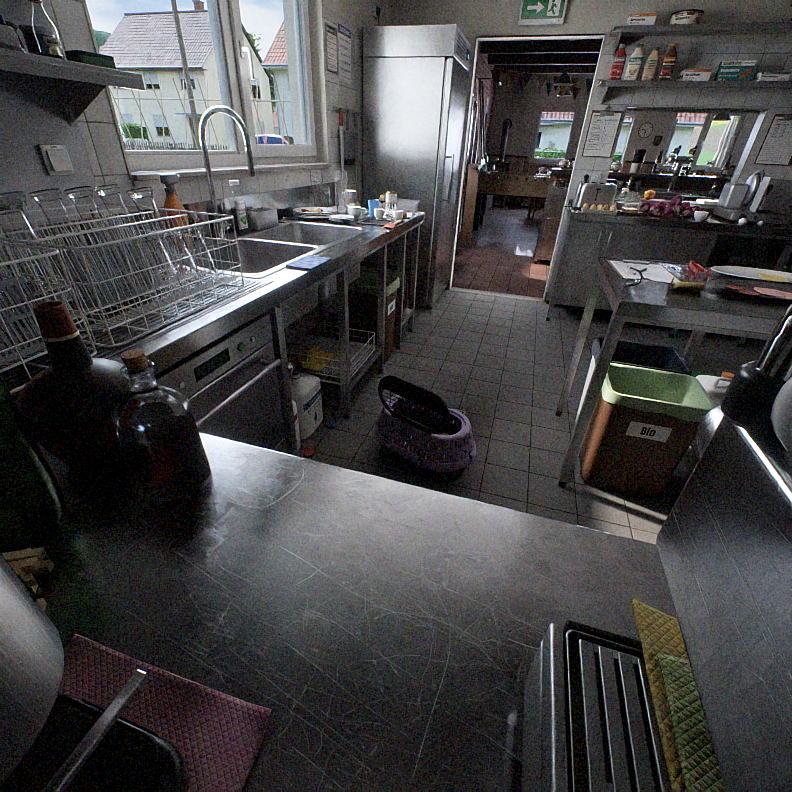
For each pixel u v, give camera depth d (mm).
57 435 503
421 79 2949
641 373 1803
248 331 1232
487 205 9112
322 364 2332
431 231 3447
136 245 1117
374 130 3199
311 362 2348
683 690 241
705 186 5036
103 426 522
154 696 336
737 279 1608
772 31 2765
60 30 1204
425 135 3113
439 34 2795
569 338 3352
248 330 1231
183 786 269
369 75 3031
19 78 1133
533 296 4280
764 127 3056
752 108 3026
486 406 2423
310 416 2069
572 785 213
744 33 2835
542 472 1944
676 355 1945
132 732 284
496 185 7071
